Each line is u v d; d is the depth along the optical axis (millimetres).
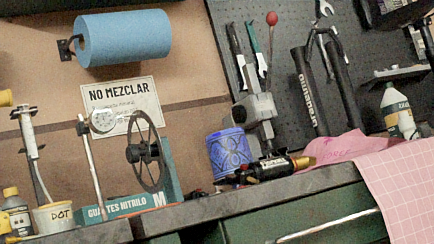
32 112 1256
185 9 1867
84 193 1591
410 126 1793
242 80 1867
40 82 1613
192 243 1151
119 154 1660
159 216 990
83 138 1341
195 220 1015
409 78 2183
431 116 1501
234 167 1461
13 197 1330
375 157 1209
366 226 1174
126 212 1461
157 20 1627
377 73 2002
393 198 1168
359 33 2130
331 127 1971
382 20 1600
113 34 1561
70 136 1613
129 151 1307
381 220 1194
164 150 1332
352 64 2078
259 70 1891
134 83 1727
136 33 1591
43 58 1633
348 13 2131
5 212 1157
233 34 1884
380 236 1183
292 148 1884
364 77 2088
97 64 1586
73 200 1573
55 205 977
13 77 1584
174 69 1799
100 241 937
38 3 1590
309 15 2050
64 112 1622
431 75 2239
